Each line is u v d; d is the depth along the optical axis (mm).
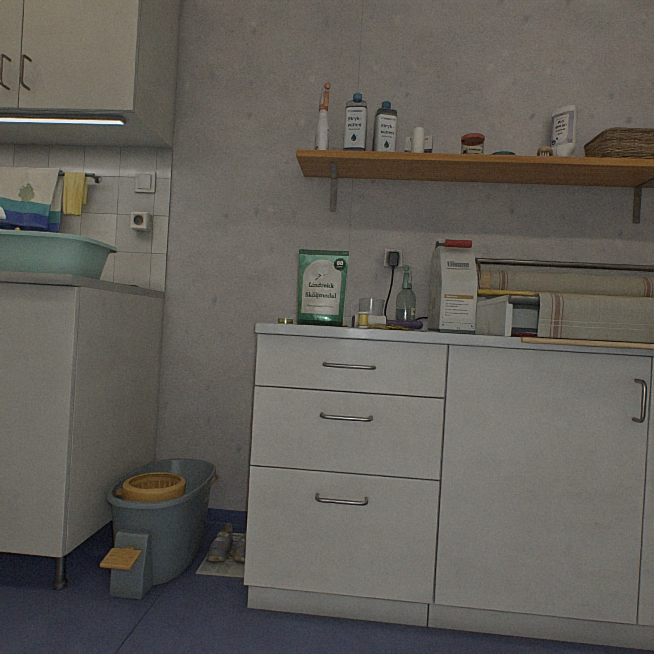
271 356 1243
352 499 1226
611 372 1176
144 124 1649
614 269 1663
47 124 1698
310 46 1830
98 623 1215
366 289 1810
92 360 1391
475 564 1201
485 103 1777
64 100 1561
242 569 1517
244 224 1848
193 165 1865
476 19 1781
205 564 1534
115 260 1881
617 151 1711
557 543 1185
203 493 1568
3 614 1230
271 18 1842
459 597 1204
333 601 1299
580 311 1118
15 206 1838
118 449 1574
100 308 1417
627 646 1238
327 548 1230
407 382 1216
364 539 1223
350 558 1226
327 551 1230
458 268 1515
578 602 1181
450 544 1206
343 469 1228
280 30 1839
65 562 1367
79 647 1124
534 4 1764
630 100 1736
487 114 1777
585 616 1179
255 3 1847
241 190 1850
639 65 1734
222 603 1331
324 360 1233
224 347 1853
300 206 1831
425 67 1795
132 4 1543
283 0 1839
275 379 1242
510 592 1194
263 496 1244
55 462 1298
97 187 1887
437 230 1790
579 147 1750
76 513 1354
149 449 1812
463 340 1179
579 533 1181
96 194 1888
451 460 1206
